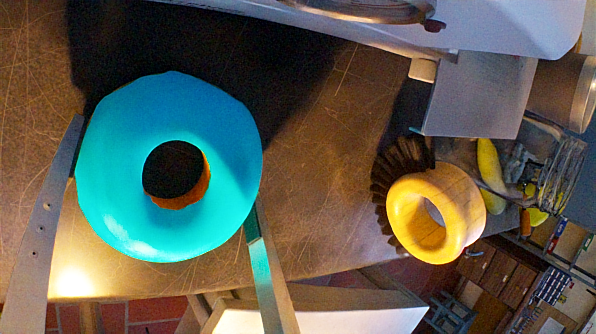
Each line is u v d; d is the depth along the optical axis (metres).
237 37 0.164
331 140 0.230
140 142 0.126
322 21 0.118
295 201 0.233
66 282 0.156
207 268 0.211
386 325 0.439
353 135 0.241
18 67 0.109
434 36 0.101
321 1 0.075
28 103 0.117
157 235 0.143
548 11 0.055
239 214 0.165
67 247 0.150
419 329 3.176
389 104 0.251
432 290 2.850
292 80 0.194
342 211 0.268
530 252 2.616
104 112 0.117
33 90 0.117
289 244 0.248
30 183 0.129
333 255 0.286
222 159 0.151
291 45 0.184
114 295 0.177
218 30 0.157
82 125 0.117
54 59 0.118
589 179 0.612
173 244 0.148
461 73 0.134
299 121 0.208
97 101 0.136
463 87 0.139
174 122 0.132
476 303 3.042
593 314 2.099
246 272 0.233
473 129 0.160
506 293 2.374
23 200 0.129
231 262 0.221
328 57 0.202
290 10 0.105
